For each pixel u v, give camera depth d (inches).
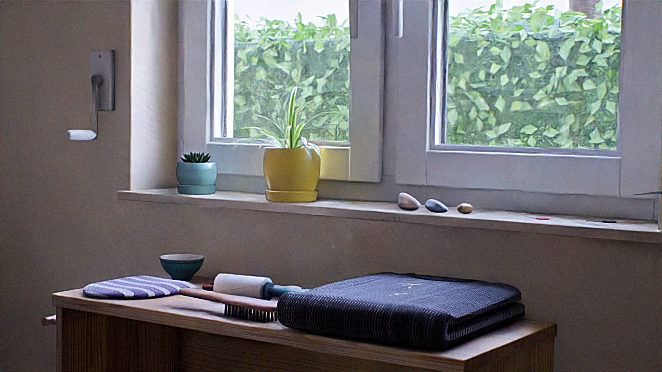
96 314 81.91
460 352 61.45
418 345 62.04
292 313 65.94
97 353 82.20
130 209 94.40
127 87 93.88
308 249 83.42
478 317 66.37
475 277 75.18
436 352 61.34
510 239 73.52
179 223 91.11
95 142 96.58
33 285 102.29
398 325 62.04
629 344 69.02
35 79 100.87
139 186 95.11
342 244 81.56
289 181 84.20
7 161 103.71
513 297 69.77
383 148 86.00
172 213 91.53
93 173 96.90
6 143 103.68
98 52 94.97
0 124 104.08
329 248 82.27
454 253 76.06
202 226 89.63
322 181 89.58
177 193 91.96
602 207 75.76
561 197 77.49
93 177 96.92
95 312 76.51
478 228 73.86
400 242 78.59
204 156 91.94
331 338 64.80
